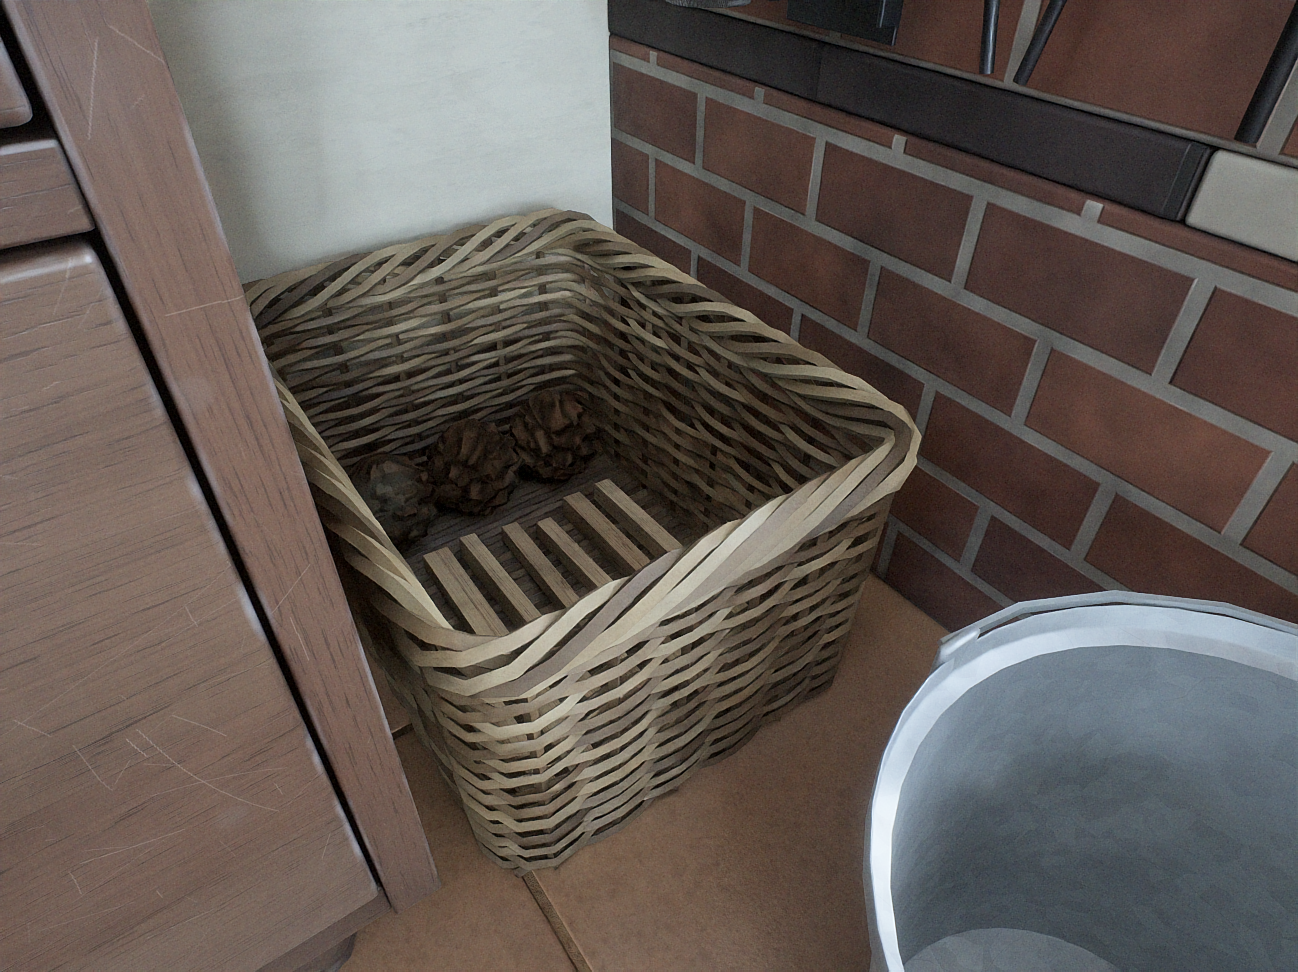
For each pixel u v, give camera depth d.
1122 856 0.401
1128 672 0.344
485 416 0.738
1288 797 0.344
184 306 0.179
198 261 0.176
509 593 0.605
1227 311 0.379
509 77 0.657
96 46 0.148
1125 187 0.396
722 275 0.677
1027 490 0.507
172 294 0.176
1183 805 0.373
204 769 0.250
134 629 0.212
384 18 0.582
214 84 0.544
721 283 0.682
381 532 0.383
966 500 0.551
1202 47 0.350
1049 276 0.444
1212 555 0.427
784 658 0.496
